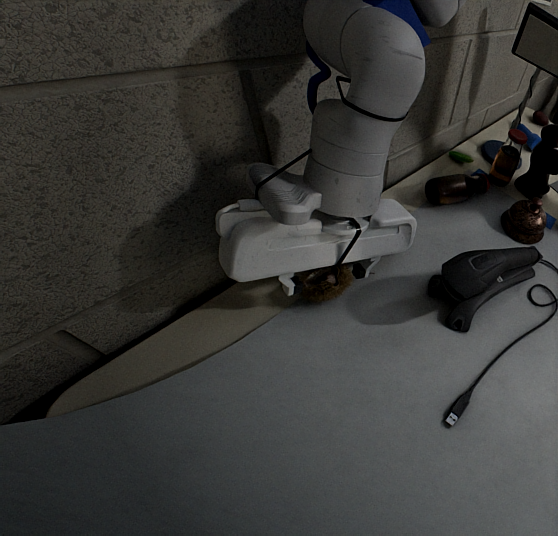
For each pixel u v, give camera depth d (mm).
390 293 464
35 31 170
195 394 286
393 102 283
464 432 396
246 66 273
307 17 252
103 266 263
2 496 145
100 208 239
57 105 191
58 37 177
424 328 455
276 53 286
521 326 534
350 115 272
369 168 315
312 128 290
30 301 234
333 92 368
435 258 539
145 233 277
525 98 708
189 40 228
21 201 201
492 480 375
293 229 311
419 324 456
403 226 422
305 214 285
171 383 283
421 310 470
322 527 249
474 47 599
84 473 190
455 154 720
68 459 193
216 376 310
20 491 155
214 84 258
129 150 234
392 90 272
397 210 412
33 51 173
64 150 205
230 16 241
